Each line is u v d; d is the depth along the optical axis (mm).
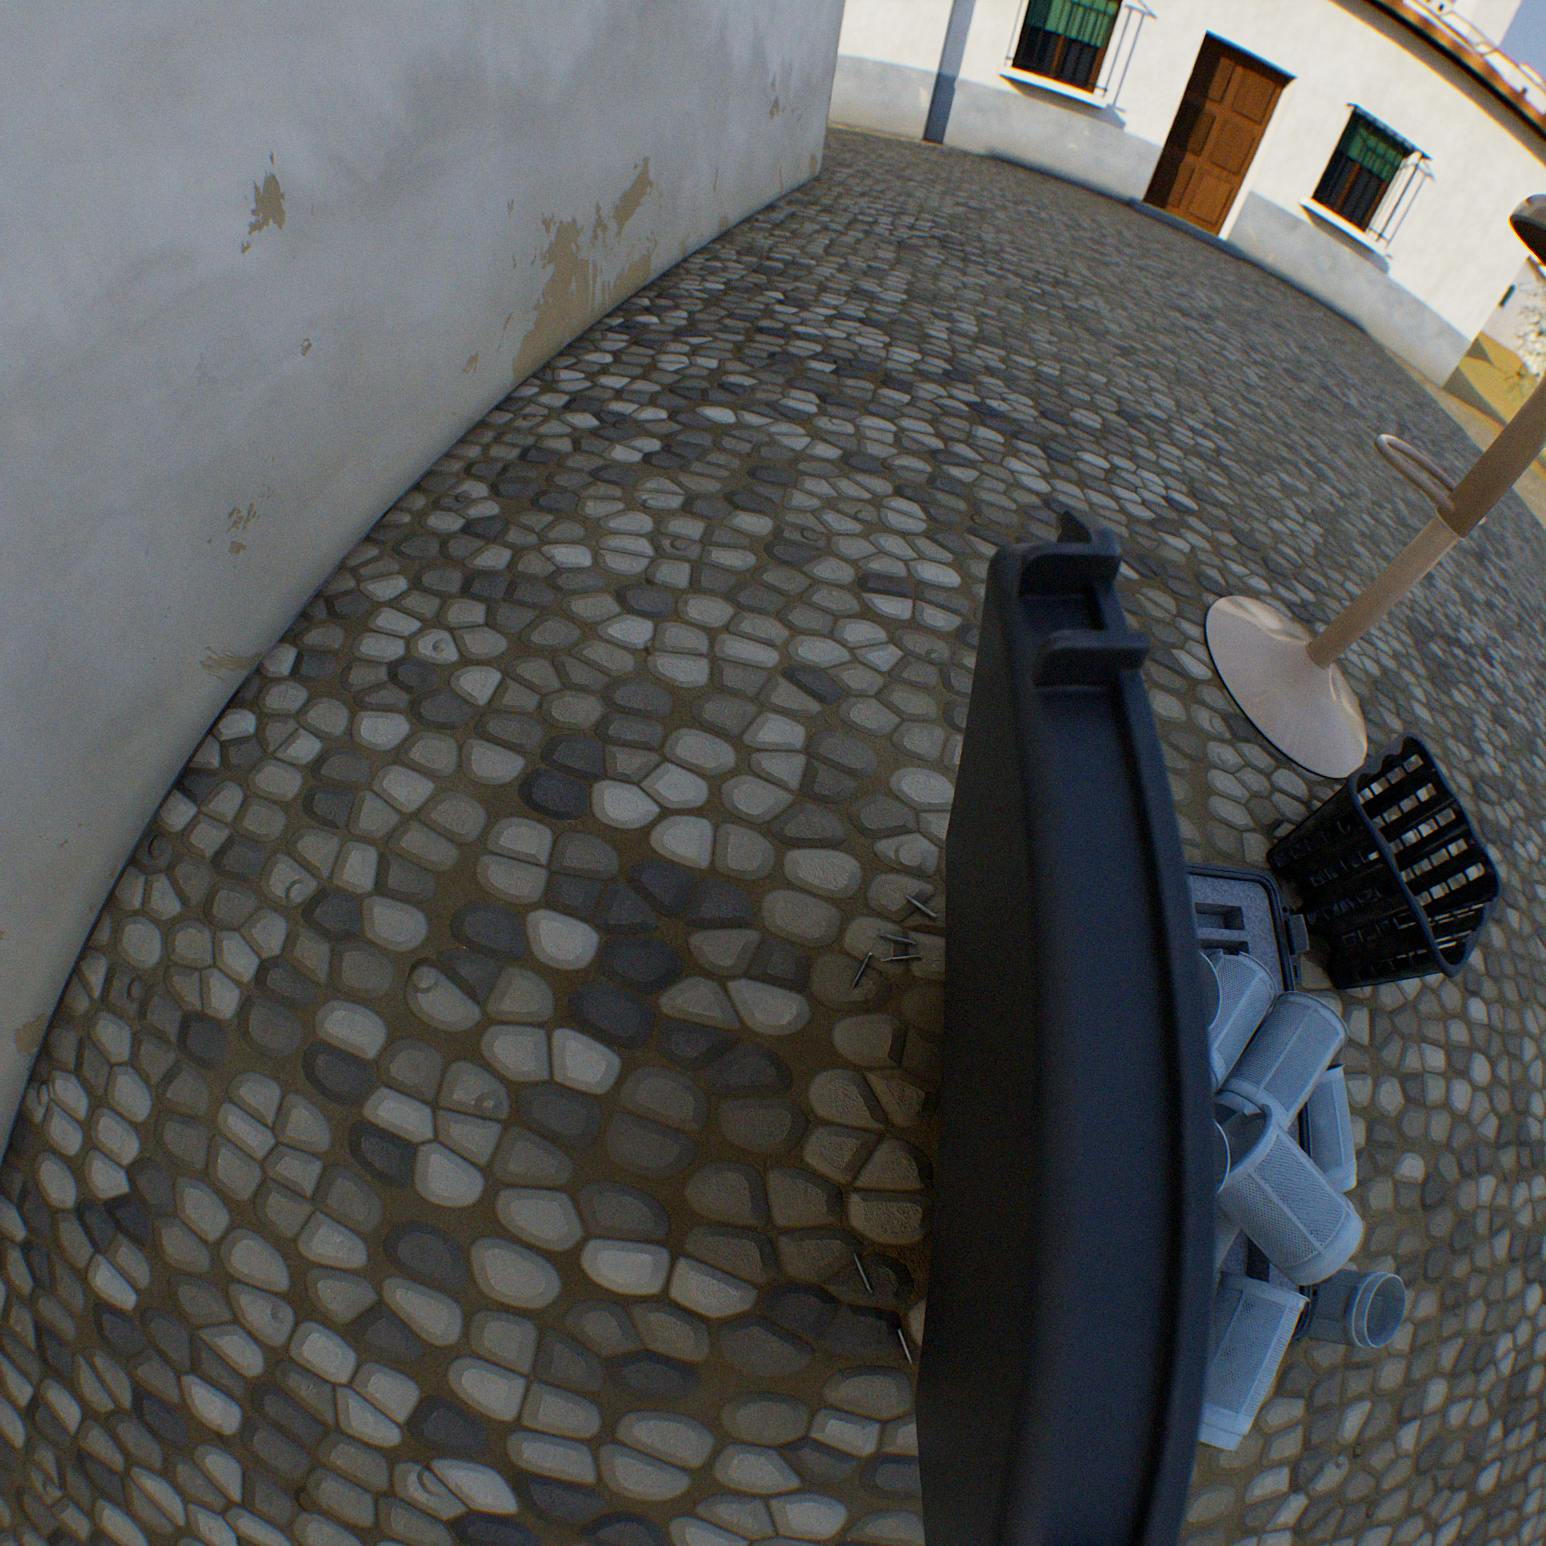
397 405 771
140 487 433
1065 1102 148
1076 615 231
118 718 487
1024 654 229
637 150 1034
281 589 686
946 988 459
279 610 694
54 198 200
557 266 993
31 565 338
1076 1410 102
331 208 494
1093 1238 126
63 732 418
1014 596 245
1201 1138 125
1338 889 577
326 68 360
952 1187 308
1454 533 519
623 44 779
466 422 947
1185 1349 97
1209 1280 105
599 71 775
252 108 320
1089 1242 126
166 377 410
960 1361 194
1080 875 180
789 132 1858
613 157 972
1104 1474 88
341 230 526
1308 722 790
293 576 700
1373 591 667
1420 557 579
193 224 347
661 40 868
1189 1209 116
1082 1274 122
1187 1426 85
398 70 444
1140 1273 117
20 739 367
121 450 395
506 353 972
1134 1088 144
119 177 244
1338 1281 349
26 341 248
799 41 1501
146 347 372
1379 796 663
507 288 889
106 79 169
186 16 186
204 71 245
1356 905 659
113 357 342
